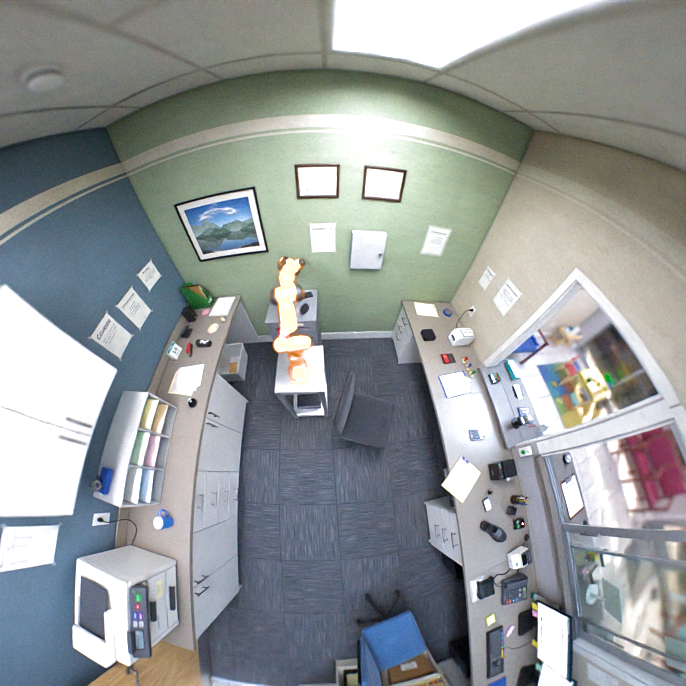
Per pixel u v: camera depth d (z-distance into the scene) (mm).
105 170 531
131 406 877
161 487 883
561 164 584
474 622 558
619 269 475
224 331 1661
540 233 925
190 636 368
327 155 968
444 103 641
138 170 713
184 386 1326
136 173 723
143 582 393
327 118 759
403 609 1017
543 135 592
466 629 798
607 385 1827
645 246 319
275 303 1103
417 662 586
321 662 667
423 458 1937
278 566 1250
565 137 471
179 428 1141
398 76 531
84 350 523
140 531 680
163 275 1347
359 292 2106
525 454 1109
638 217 308
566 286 815
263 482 1723
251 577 1145
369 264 1716
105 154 479
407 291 2124
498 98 458
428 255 1717
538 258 997
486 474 1203
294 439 2011
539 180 781
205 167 877
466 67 311
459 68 333
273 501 1624
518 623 471
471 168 990
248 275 1764
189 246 1365
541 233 917
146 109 429
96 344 744
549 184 724
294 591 1114
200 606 567
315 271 1827
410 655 553
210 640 648
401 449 1995
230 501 1376
